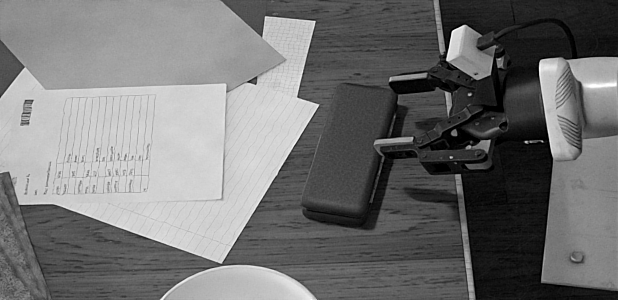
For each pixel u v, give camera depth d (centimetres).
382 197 106.0
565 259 180.3
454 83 99.2
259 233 104.5
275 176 108.0
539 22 89.2
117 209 106.5
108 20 120.1
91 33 119.1
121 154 109.9
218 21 119.1
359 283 101.0
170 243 104.2
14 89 115.3
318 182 103.1
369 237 103.6
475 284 180.0
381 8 119.4
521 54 206.2
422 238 103.3
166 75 115.3
